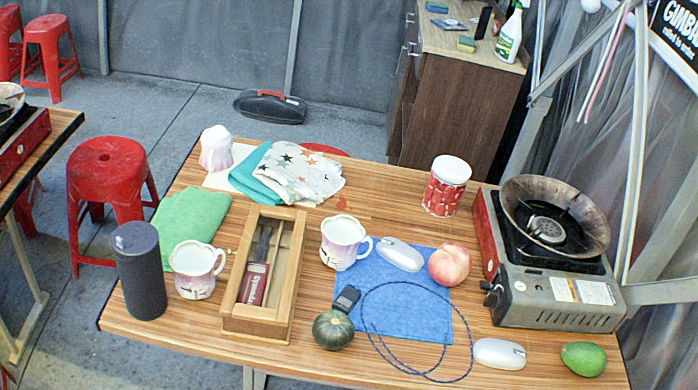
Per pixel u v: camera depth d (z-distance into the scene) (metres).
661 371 1.786
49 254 1.736
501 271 0.938
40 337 1.439
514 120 3.366
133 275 0.733
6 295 1.519
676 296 0.793
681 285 0.785
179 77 2.975
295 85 2.970
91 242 1.851
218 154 1.140
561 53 1.658
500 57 1.791
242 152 1.244
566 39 1.624
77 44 2.840
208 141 1.122
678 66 0.980
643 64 1.056
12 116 0.961
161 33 2.801
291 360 0.809
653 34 1.101
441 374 0.836
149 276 0.749
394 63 2.850
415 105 1.909
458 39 1.799
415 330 0.901
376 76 2.909
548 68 1.709
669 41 1.021
